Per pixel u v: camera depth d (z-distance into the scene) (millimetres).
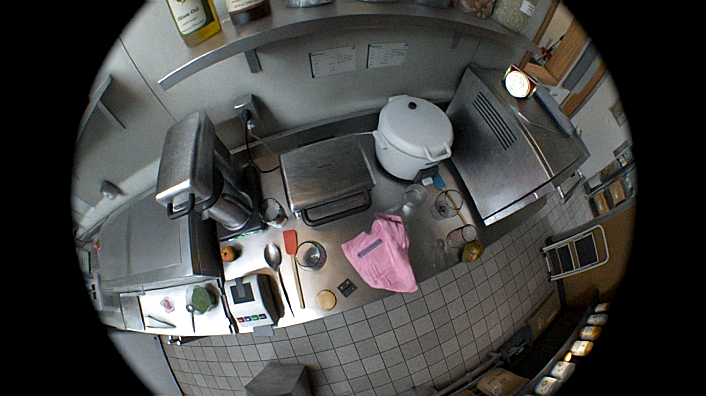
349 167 669
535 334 1139
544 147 403
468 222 729
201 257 555
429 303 1395
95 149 288
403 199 755
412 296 1420
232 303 497
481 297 1395
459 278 1469
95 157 308
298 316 587
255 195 697
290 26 216
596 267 822
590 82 1015
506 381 732
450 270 1498
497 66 717
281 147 810
